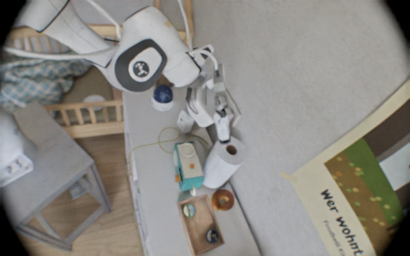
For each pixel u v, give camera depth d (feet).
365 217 1.227
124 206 4.483
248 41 2.213
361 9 1.113
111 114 4.565
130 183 4.842
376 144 1.149
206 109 1.445
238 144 2.369
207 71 1.805
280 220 2.052
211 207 2.463
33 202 1.906
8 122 1.647
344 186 1.376
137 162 2.624
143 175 2.538
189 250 2.144
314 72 1.529
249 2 2.102
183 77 1.406
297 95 1.710
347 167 1.347
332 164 1.459
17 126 1.852
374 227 1.160
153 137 2.946
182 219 2.272
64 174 2.219
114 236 4.020
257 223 2.430
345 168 1.361
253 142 2.342
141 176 2.521
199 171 2.441
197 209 2.455
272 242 2.195
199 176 2.402
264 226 2.308
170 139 3.016
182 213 2.311
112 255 3.778
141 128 2.981
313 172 1.629
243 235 2.432
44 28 0.935
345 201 1.373
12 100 3.703
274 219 2.138
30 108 2.578
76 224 3.906
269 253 2.257
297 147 1.772
